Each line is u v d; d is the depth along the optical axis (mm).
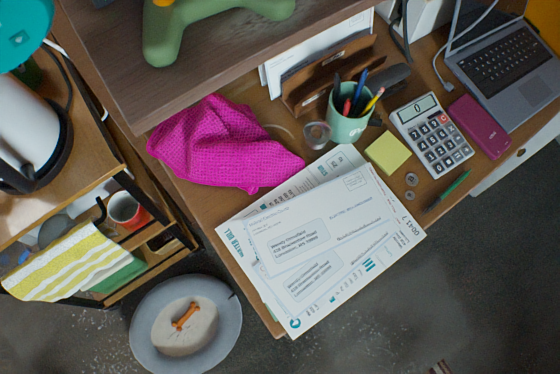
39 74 664
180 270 1361
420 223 655
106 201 981
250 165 655
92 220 659
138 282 1228
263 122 716
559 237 1394
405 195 670
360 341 1283
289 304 604
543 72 750
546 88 736
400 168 688
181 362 1193
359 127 639
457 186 677
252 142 655
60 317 1298
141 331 1207
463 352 1263
